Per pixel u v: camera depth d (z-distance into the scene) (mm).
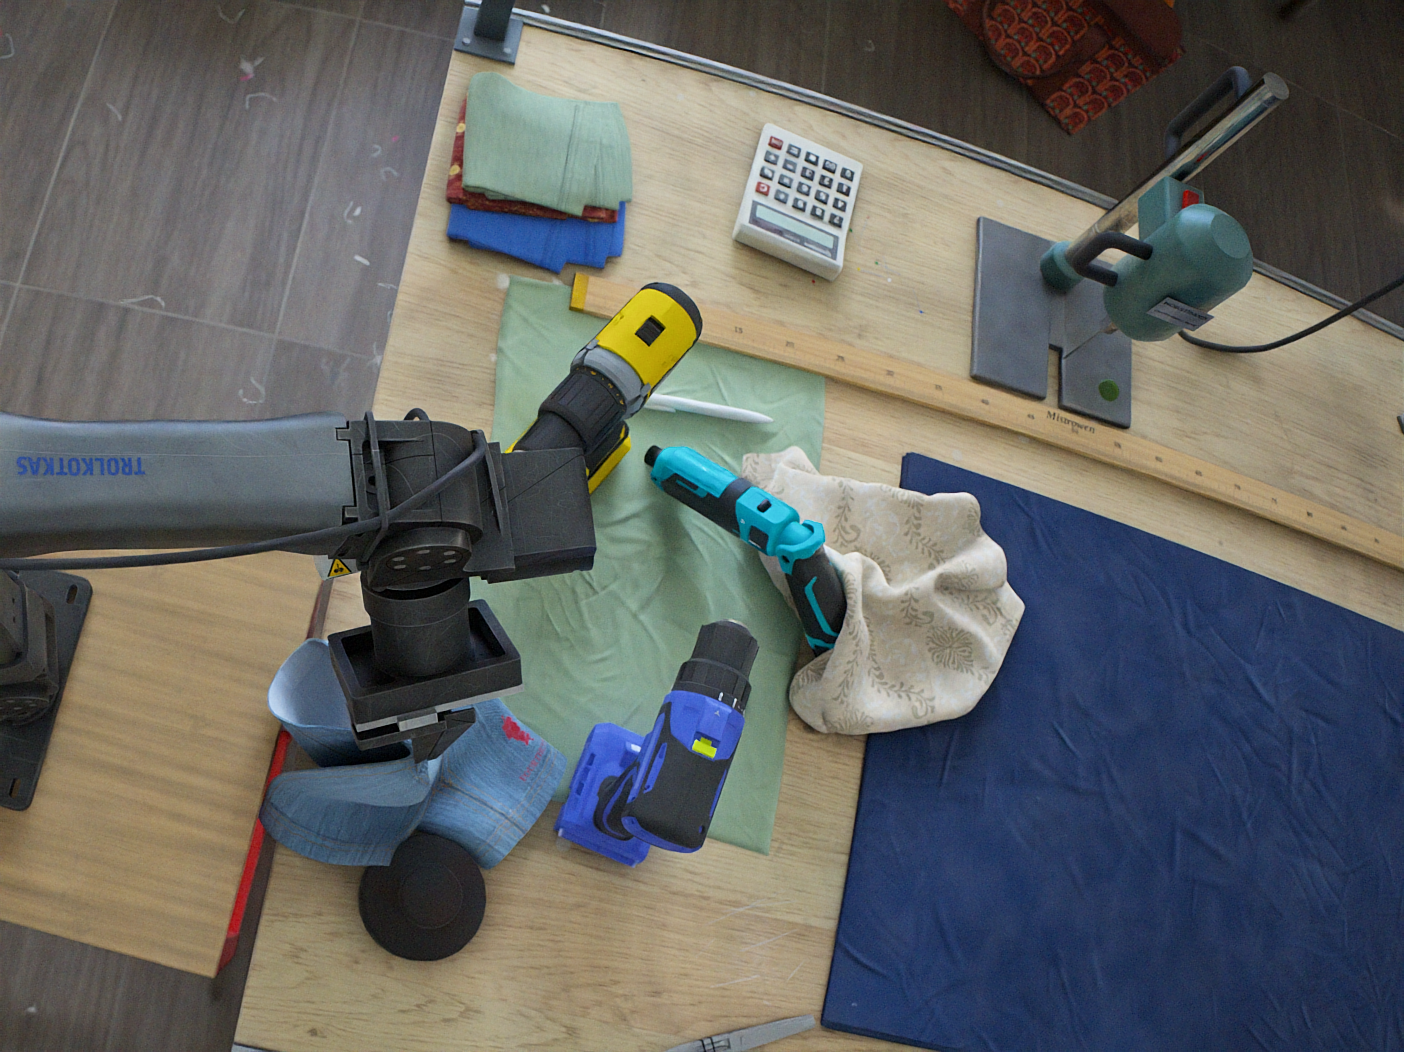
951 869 1021
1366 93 2299
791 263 1098
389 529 579
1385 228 2237
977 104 2173
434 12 2108
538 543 643
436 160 1092
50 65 2039
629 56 1126
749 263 1100
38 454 534
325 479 564
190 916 951
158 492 546
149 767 966
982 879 1022
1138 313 935
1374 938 1044
